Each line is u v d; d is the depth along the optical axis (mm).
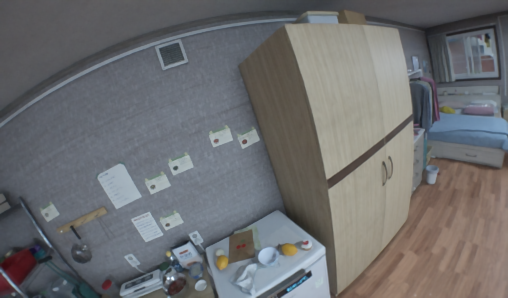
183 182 1113
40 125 689
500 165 1124
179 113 1037
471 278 621
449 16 1487
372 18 1583
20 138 631
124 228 996
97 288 939
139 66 893
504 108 1400
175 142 1056
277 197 1414
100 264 943
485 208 962
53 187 770
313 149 783
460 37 1830
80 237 834
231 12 985
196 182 1146
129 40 812
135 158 974
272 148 1188
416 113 1729
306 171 914
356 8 1284
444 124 1946
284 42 633
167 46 929
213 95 1097
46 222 757
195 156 1118
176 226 1136
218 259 950
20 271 456
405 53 2031
